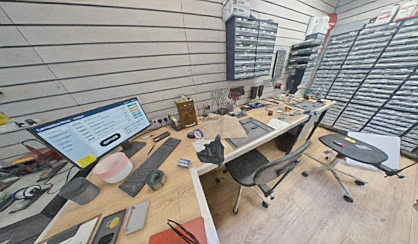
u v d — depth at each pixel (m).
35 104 0.554
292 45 1.276
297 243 0.666
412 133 1.025
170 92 0.900
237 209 0.860
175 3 0.640
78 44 0.540
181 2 0.651
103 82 0.661
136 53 0.673
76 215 0.359
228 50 0.911
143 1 0.573
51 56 0.507
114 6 0.533
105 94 0.695
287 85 1.615
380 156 0.722
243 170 0.787
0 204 0.368
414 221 0.667
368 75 1.205
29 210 0.351
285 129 0.798
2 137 0.544
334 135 1.008
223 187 1.095
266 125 0.841
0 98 0.483
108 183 0.479
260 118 0.974
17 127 0.458
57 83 0.562
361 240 0.633
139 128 0.755
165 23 0.667
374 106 1.223
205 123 0.989
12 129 0.446
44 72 0.520
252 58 0.955
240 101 1.344
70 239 0.295
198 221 0.315
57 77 0.551
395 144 0.978
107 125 0.560
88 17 0.507
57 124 0.389
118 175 0.461
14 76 0.476
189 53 0.824
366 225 0.691
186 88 0.948
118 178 0.465
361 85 1.278
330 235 0.677
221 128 0.835
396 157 0.965
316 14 1.243
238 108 1.278
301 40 1.339
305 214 0.803
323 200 0.872
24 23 0.424
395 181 0.919
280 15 1.022
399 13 0.933
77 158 0.444
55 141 0.384
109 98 0.716
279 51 1.219
